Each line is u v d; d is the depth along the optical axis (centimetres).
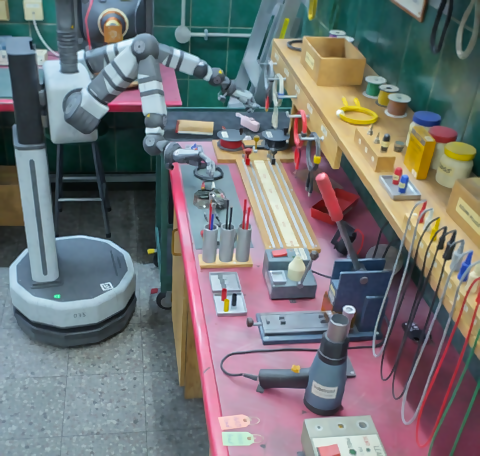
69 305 249.4
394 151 144.4
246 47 335.3
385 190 129.1
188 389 242.3
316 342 147.0
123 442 227.0
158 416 237.5
